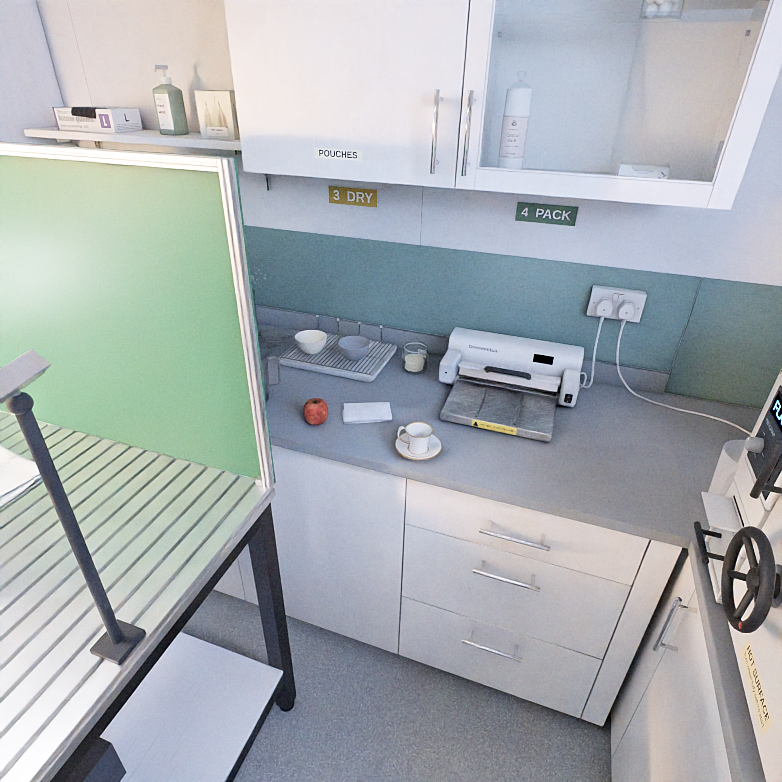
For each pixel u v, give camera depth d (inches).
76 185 38.21
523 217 58.59
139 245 38.94
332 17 44.24
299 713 63.44
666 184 41.83
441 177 47.50
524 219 58.66
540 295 62.16
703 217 52.81
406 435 52.84
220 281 38.03
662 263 56.13
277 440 53.49
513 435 54.44
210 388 43.80
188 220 36.39
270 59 47.64
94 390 49.22
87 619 34.92
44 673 31.70
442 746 60.57
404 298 68.50
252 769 58.18
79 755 30.26
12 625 34.46
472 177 46.59
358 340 67.12
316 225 67.93
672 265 55.89
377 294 69.58
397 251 65.67
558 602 52.02
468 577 54.74
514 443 53.22
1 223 42.68
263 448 44.04
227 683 57.26
